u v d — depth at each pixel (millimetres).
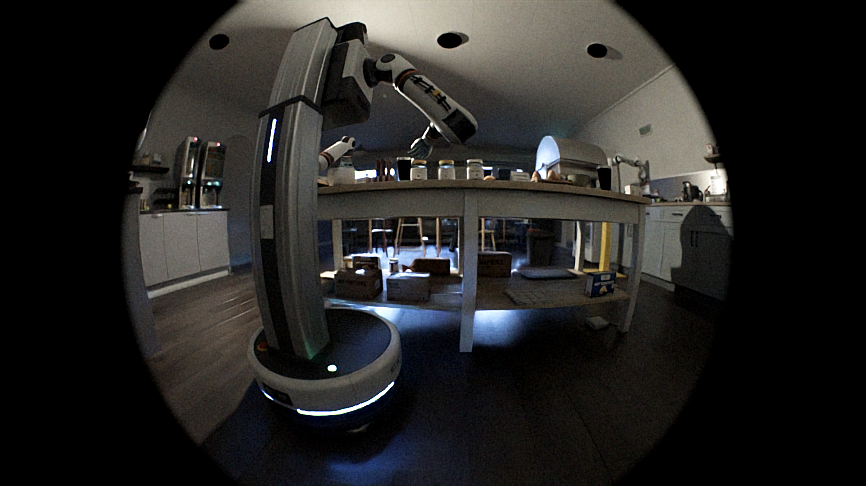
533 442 397
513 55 1823
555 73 1967
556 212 854
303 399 366
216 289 1501
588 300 869
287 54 375
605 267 2123
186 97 1054
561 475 243
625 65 1178
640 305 1111
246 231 2882
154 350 343
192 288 1369
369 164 6082
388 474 329
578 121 3170
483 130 4445
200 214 1555
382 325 720
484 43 1693
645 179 1842
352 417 428
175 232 1188
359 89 529
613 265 2335
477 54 1920
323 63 426
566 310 1311
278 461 273
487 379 743
